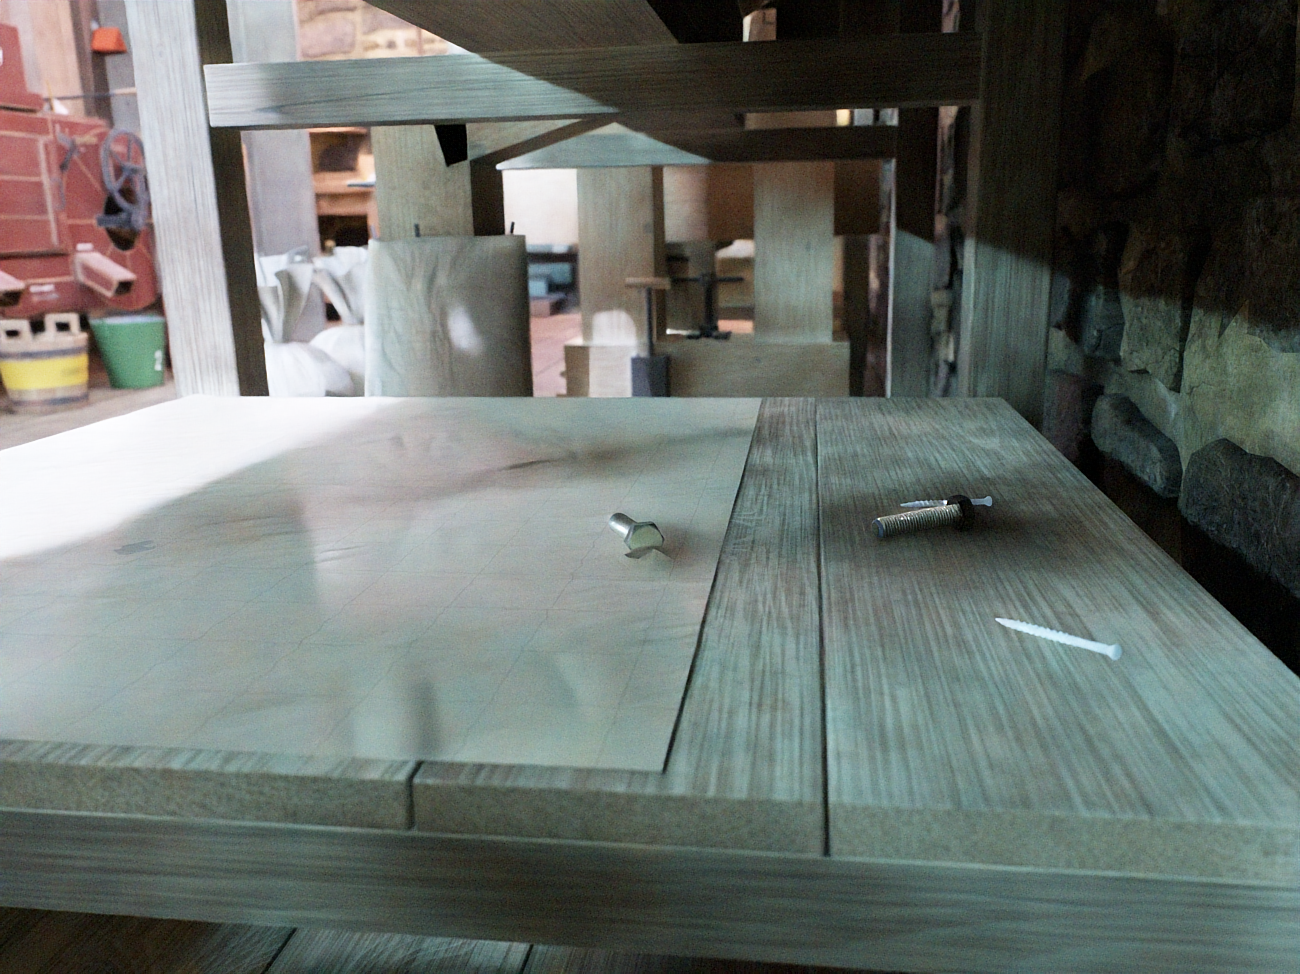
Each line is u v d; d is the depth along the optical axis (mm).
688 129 2003
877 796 336
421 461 825
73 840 378
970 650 447
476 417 1007
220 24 1123
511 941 363
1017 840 329
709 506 677
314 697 414
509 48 1030
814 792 340
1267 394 655
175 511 694
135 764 368
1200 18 785
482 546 604
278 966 625
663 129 1990
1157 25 883
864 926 343
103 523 669
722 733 380
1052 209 1011
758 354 2457
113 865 378
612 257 2469
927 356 2060
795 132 2008
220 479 780
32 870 383
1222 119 715
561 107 1054
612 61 1037
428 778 354
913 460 795
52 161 3976
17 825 379
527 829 352
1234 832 319
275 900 372
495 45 1011
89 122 4205
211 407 1097
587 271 2484
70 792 373
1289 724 377
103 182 4293
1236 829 319
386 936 649
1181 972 332
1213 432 740
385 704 407
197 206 1123
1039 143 999
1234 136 705
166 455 868
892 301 2045
